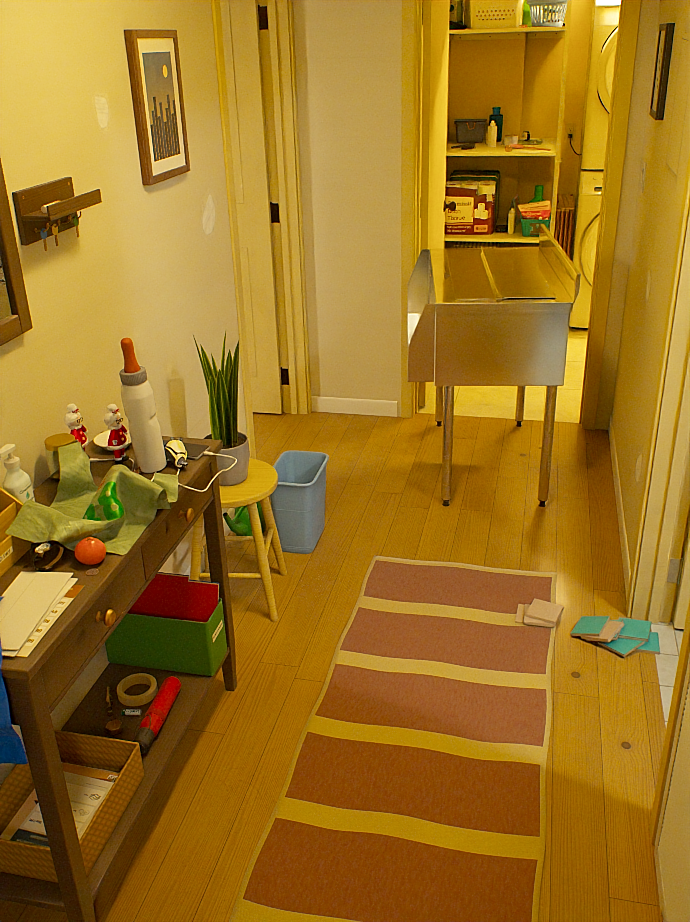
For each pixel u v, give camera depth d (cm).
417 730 240.1
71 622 156.9
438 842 206.5
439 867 200.3
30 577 168.2
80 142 214.6
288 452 334.1
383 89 375.6
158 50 247.4
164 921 190.3
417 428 426.7
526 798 217.3
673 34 287.4
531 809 214.2
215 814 216.3
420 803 217.2
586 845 205.1
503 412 441.9
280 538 323.6
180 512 206.2
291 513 316.6
